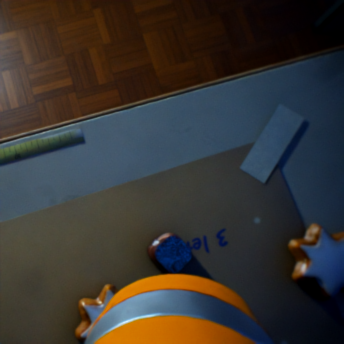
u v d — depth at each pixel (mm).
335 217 314
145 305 130
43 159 329
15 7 1198
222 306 130
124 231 315
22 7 1198
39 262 312
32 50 1171
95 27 1180
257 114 331
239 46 1157
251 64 1146
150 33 1172
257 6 1180
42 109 1136
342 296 303
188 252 294
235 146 327
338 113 330
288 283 305
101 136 331
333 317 299
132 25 1178
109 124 333
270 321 300
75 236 315
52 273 311
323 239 301
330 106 331
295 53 1149
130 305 136
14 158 329
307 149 325
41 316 305
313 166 322
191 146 328
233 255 310
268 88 335
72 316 304
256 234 312
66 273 310
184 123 331
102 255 312
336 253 298
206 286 173
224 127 330
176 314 120
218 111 333
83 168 326
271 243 311
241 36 1163
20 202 322
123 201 320
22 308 306
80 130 332
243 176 321
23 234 317
